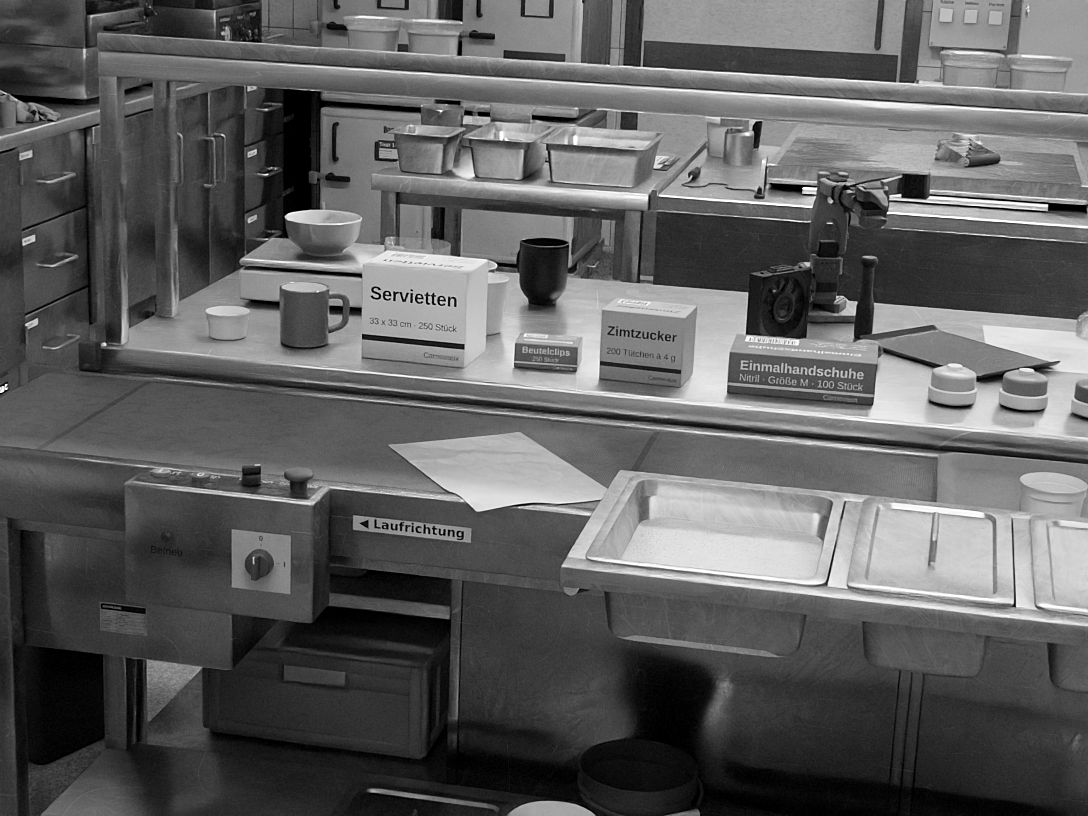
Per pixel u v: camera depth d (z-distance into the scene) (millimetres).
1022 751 2985
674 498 2461
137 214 6073
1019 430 2858
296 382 3066
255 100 7056
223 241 6877
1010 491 2699
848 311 3502
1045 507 2528
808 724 3047
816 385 2965
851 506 2395
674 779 3022
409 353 3089
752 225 4672
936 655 2137
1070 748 2968
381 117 7361
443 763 3339
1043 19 7233
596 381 3029
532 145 4833
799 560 2339
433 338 3073
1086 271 4535
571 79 2861
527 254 3480
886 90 2770
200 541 2571
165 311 3317
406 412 2967
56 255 5606
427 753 3373
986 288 4593
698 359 3186
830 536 2277
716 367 3140
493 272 3418
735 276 4712
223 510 2552
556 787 3167
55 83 5791
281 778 3154
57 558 2771
